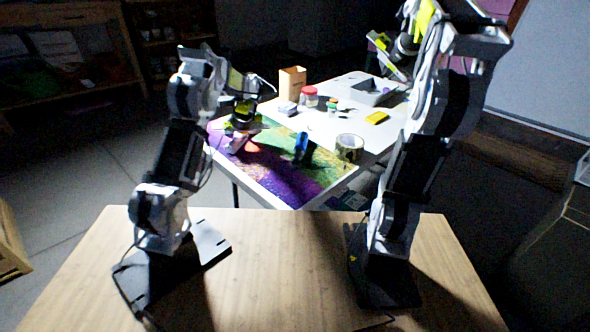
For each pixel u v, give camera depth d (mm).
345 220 690
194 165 521
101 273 542
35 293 1256
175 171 500
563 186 2116
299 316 500
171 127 521
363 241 565
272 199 785
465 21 315
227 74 581
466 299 545
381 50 655
